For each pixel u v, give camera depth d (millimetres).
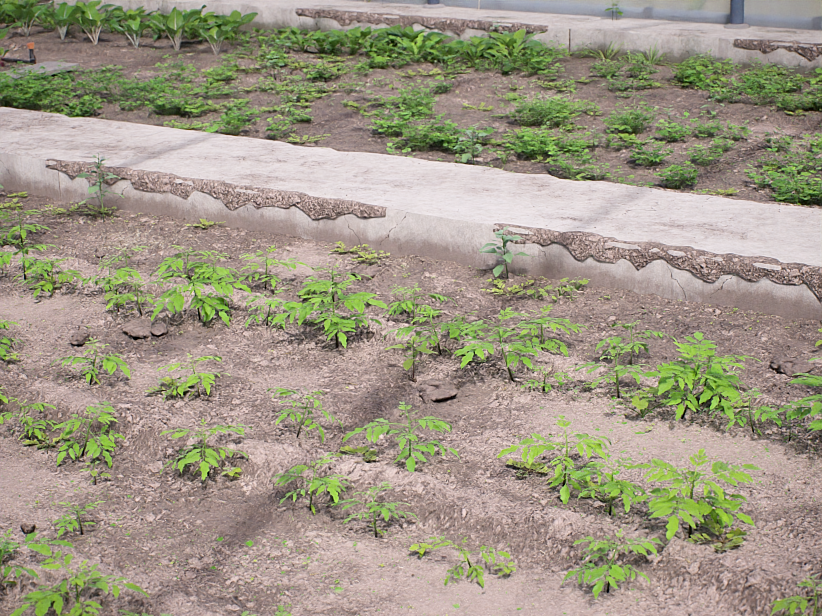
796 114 6254
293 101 6747
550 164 5602
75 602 2773
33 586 2828
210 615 2662
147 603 2719
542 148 5649
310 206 4865
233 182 5063
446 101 6815
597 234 4401
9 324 4194
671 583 2806
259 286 4492
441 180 5013
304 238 4917
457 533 3017
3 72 6950
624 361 3847
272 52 7536
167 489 3244
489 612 2757
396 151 5865
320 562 2946
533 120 6246
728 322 4096
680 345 3431
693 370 3414
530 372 3766
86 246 4921
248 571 2924
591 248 4380
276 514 3129
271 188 4980
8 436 3541
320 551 2982
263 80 7356
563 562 2901
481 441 3402
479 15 8078
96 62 7890
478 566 2857
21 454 3450
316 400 3376
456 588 2838
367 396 3630
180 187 5128
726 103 6485
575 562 2894
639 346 3758
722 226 4449
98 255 4776
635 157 5498
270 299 4087
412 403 3576
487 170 5121
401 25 8138
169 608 2707
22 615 2748
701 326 4066
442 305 4274
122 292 4408
